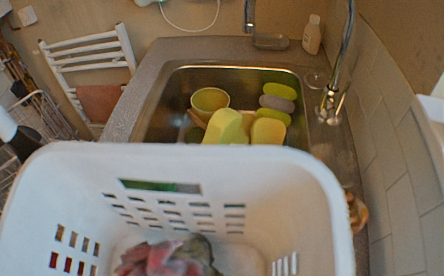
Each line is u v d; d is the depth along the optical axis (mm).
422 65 234
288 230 253
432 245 175
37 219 209
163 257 205
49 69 986
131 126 549
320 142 488
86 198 286
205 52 728
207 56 712
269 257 324
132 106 593
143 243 266
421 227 206
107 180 250
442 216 171
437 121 195
